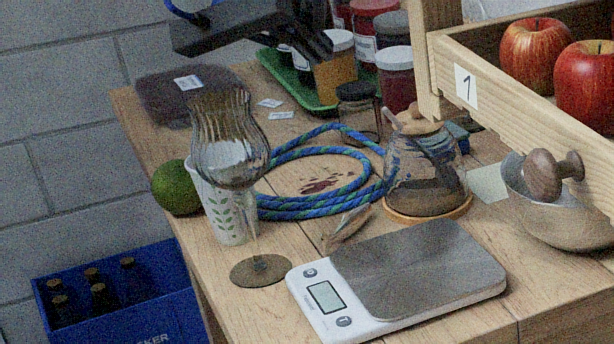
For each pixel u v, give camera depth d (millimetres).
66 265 2291
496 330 999
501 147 1365
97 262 2283
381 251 1088
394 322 982
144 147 1400
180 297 2164
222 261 1124
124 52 2121
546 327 1036
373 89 1347
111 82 2138
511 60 696
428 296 1008
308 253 1134
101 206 2265
